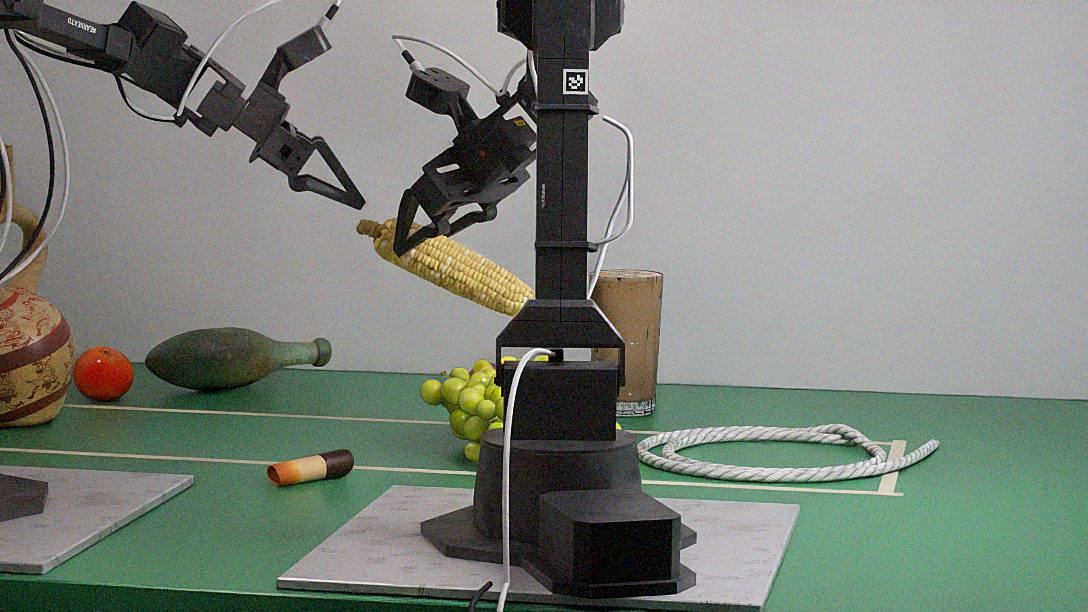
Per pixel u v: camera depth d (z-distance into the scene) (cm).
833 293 275.6
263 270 287.2
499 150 227.5
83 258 291.0
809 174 274.5
